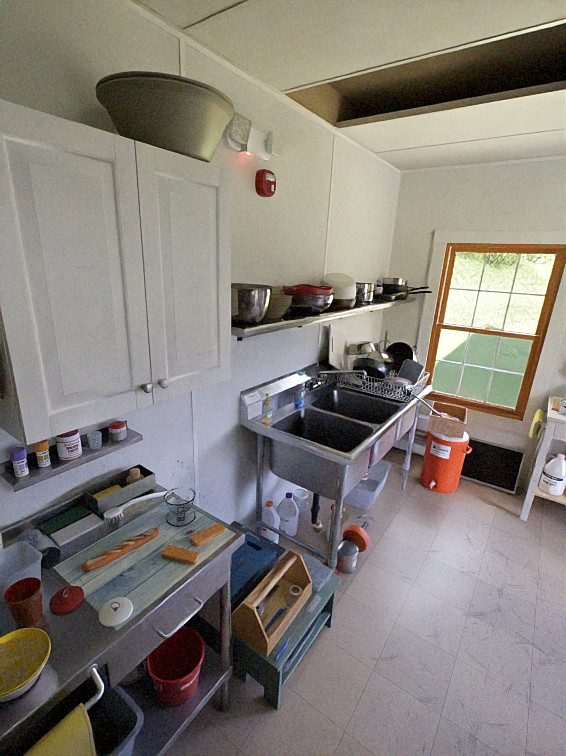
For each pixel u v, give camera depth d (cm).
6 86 100.7
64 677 85.0
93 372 104.8
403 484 314.8
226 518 228.4
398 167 316.2
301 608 172.3
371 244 311.4
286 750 146.5
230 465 219.9
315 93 207.7
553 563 245.4
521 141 239.7
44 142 83.5
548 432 262.8
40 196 85.2
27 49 102.6
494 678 175.2
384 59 149.9
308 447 191.9
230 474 221.8
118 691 127.8
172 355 126.7
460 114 201.1
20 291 86.0
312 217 232.4
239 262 188.5
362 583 224.0
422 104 237.3
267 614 167.7
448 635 194.7
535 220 280.6
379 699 164.9
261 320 179.8
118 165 97.7
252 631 152.0
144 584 109.6
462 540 262.6
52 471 123.5
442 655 184.6
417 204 324.7
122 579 110.9
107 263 101.2
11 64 100.6
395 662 180.4
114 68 121.5
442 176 308.8
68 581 109.5
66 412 101.0
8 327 85.7
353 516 282.7
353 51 145.2
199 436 192.8
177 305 123.3
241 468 229.7
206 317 135.0
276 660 148.7
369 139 248.2
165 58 134.5
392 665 179.0
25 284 86.5
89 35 113.8
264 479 254.7
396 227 339.2
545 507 302.9
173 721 132.9
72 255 93.6
